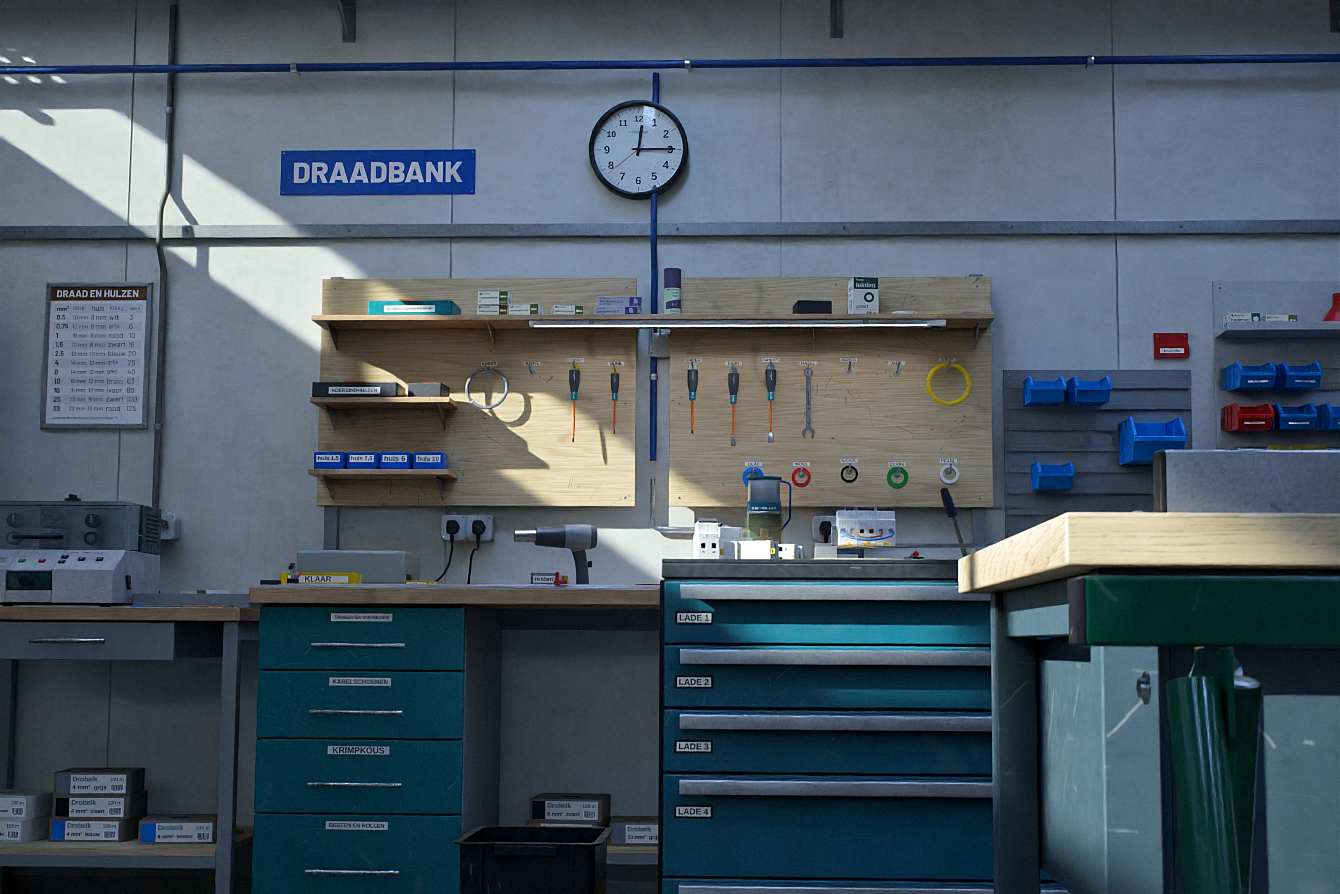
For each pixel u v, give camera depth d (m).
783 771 2.999
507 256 5.556
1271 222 5.435
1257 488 1.394
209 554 5.502
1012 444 5.417
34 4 5.713
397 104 5.623
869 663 2.977
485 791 5.072
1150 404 5.401
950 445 5.378
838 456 5.390
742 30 5.596
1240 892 0.984
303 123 5.631
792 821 2.989
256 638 5.040
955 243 5.495
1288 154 5.476
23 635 4.859
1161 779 1.379
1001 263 5.482
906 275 5.492
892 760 2.992
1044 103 5.528
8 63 5.696
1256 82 5.504
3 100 5.684
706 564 3.057
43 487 5.548
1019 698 2.004
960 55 5.556
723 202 5.542
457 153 5.594
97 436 5.557
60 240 5.628
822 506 5.377
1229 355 5.407
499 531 5.468
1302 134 5.480
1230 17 5.529
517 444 5.439
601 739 5.389
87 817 4.946
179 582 5.498
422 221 5.580
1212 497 1.395
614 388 5.398
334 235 5.566
